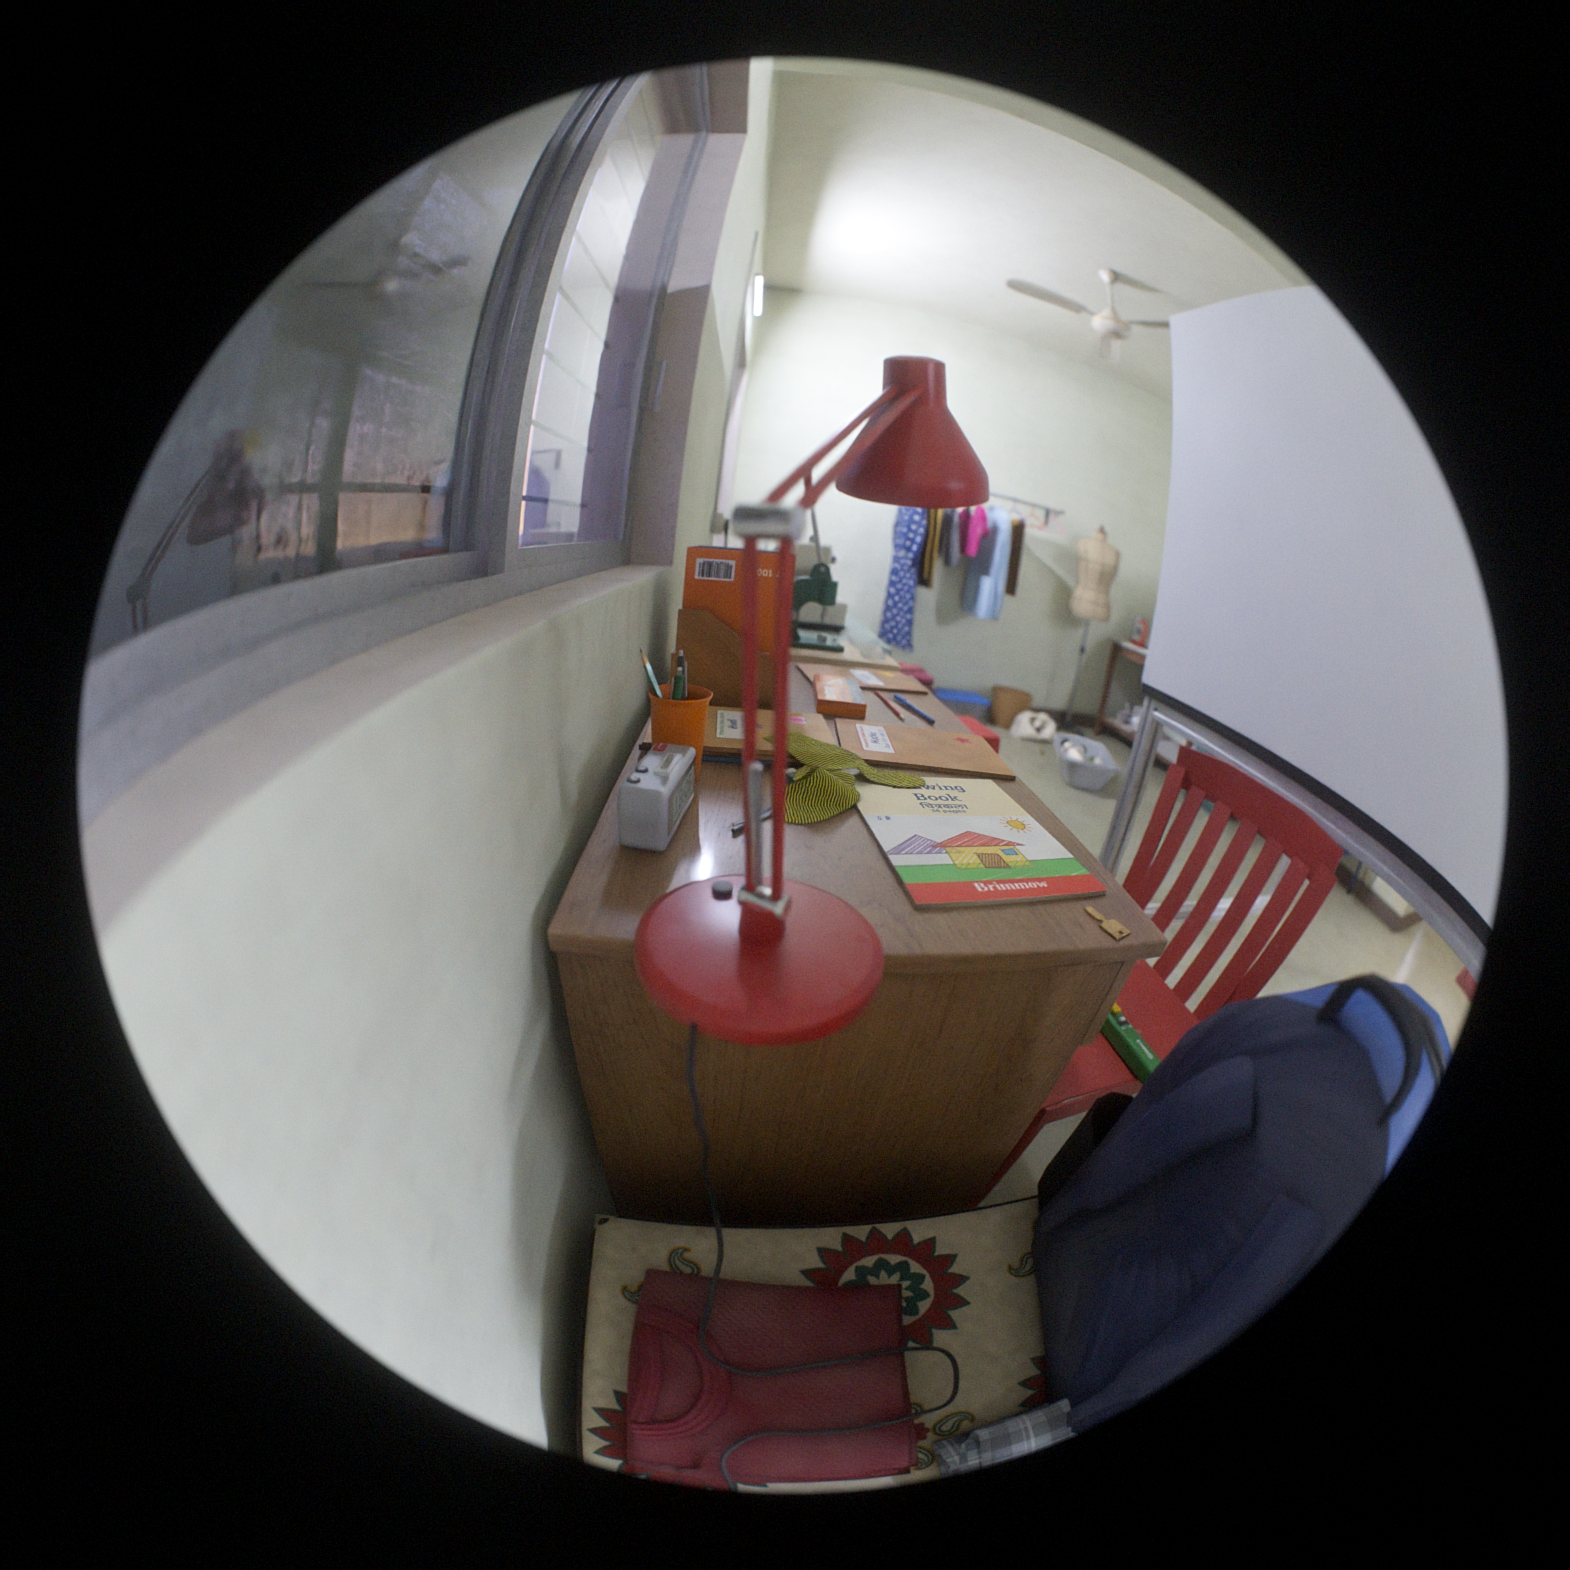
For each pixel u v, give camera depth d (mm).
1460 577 289
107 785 78
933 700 1146
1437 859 384
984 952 424
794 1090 491
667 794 491
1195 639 1031
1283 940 650
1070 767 2943
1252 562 824
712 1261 393
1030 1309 331
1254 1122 202
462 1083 262
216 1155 60
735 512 255
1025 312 2664
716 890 426
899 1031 469
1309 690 702
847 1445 180
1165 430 3401
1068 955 434
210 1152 58
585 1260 465
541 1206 362
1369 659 547
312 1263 78
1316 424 542
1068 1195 355
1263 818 766
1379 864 526
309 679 222
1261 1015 236
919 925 452
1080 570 3577
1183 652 1075
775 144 1235
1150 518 3700
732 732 763
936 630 3986
